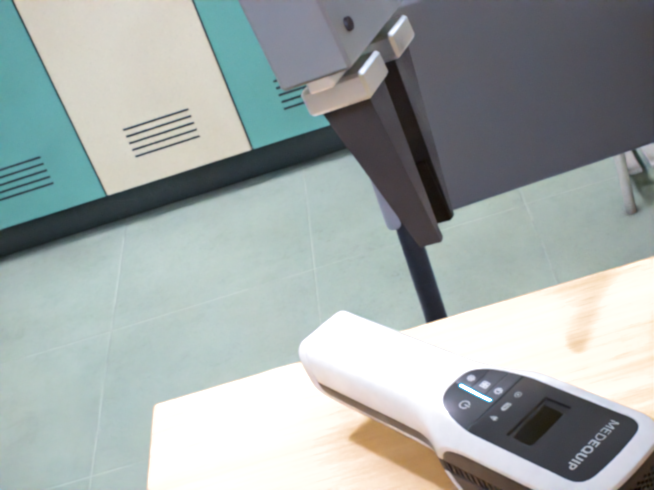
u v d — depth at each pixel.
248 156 2.622
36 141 2.501
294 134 2.529
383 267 2.212
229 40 2.414
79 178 2.551
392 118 0.532
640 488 0.569
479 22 1.039
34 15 2.363
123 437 2.039
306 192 2.525
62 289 2.511
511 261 2.105
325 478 0.699
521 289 2.031
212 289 2.331
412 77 0.563
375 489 0.679
